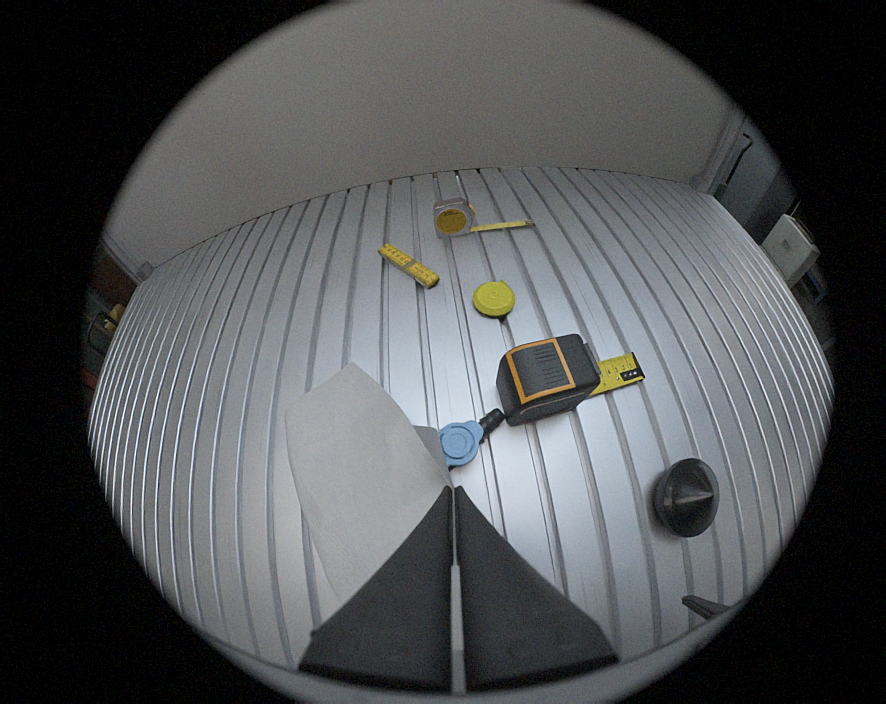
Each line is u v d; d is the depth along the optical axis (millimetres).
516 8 206
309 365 298
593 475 226
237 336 324
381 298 335
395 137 410
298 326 321
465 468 237
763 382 247
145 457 235
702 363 269
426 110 372
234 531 203
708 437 227
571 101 362
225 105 250
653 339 291
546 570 189
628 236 379
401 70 299
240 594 170
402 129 398
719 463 212
